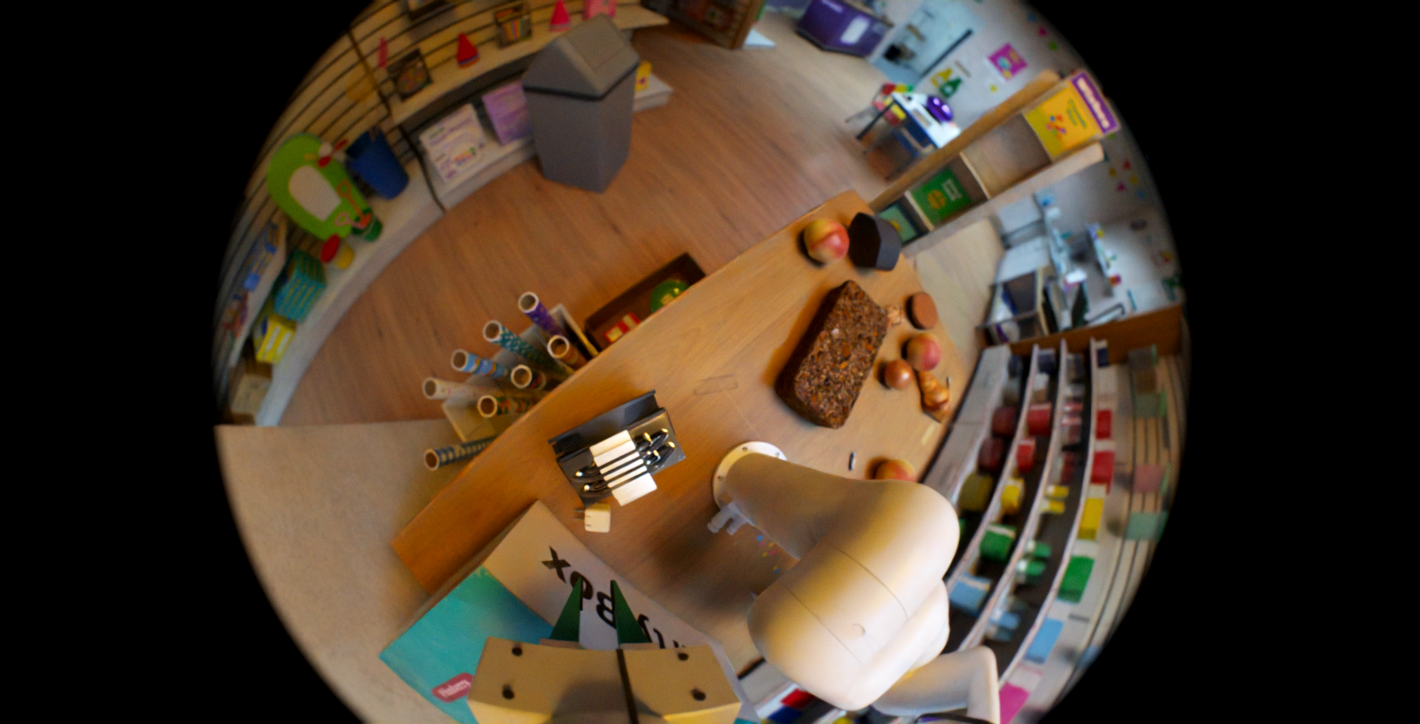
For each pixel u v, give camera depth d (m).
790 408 0.458
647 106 1.467
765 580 0.413
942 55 2.820
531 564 0.223
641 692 0.087
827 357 0.419
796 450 0.452
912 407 0.535
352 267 0.802
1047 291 1.527
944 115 1.460
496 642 0.091
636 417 0.288
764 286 0.473
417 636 0.123
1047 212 1.997
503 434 0.349
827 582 0.141
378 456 0.370
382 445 0.399
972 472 1.393
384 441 0.412
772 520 0.264
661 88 1.394
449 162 0.922
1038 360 1.397
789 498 0.255
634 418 0.286
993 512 1.022
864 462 0.485
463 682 0.125
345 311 0.877
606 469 0.237
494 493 0.333
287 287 0.466
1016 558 0.697
